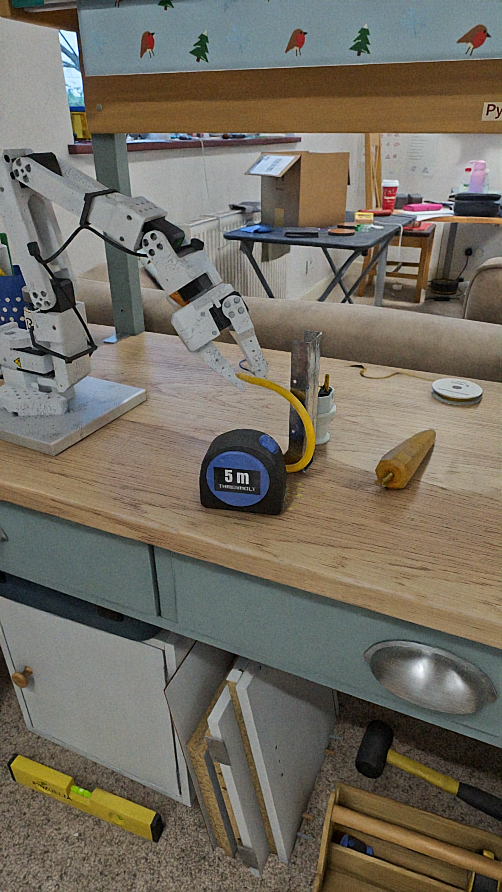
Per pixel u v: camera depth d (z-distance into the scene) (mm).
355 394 700
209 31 550
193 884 884
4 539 603
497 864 755
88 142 1605
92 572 570
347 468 548
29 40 1369
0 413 621
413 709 482
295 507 490
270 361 801
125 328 901
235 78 657
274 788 840
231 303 525
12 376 644
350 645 470
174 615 556
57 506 511
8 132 1366
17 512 575
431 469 546
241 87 659
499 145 3823
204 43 556
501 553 438
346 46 510
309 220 1945
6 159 506
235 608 507
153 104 709
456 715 458
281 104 650
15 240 537
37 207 557
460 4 465
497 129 579
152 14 564
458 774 1034
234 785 792
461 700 419
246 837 846
